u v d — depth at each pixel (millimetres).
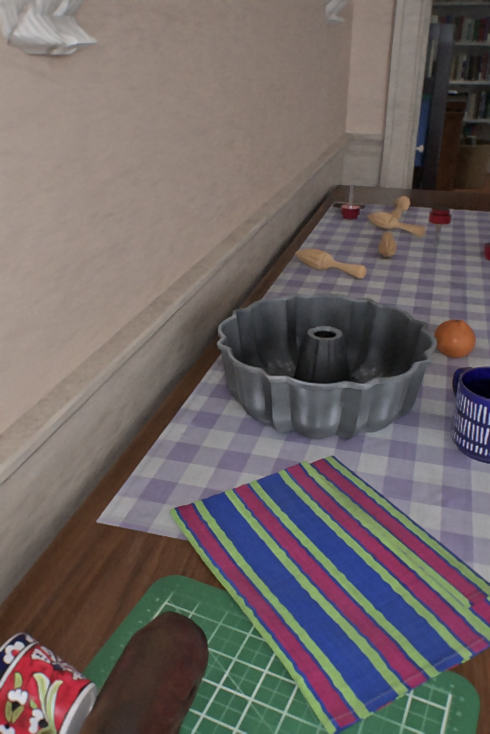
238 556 595
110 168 690
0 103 508
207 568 589
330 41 1780
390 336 886
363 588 561
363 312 907
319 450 753
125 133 712
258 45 1145
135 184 751
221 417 817
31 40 500
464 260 1383
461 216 1713
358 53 2134
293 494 674
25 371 587
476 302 1168
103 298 711
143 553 605
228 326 841
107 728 384
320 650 502
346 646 506
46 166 578
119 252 734
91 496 679
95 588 567
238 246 1075
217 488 690
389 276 1291
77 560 597
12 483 564
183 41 831
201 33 885
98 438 742
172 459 737
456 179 5679
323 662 492
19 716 406
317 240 1513
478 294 1203
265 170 1296
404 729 451
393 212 1664
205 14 891
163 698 410
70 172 617
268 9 1176
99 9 630
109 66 661
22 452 545
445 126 4726
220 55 967
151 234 811
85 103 627
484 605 549
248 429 793
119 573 583
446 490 688
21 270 562
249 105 1138
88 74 625
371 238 1529
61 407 603
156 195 811
